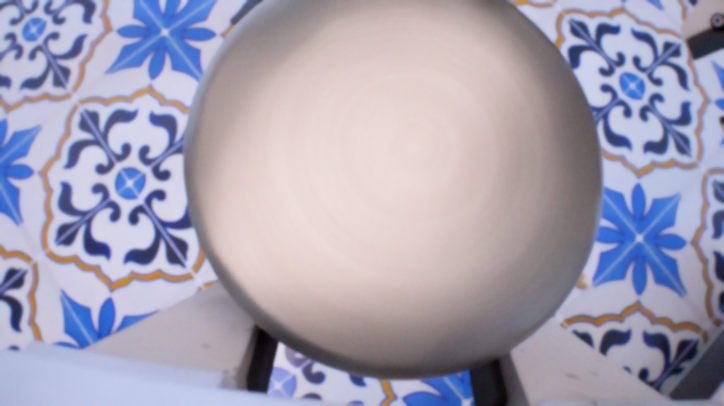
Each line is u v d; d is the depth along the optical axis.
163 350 0.076
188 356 0.075
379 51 0.080
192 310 0.087
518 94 0.082
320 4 0.081
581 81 0.520
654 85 0.523
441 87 0.080
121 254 0.467
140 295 0.459
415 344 0.074
